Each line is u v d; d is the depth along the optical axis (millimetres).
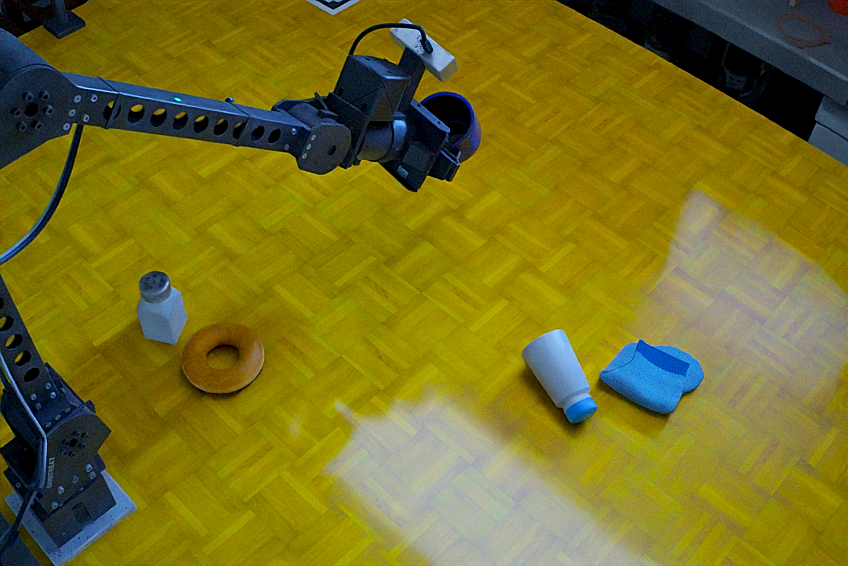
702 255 1336
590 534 1050
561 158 1455
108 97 738
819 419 1160
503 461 1108
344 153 1023
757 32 1671
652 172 1444
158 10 1679
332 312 1241
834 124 1691
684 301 1278
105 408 1129
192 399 1144
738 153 1485
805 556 1035
